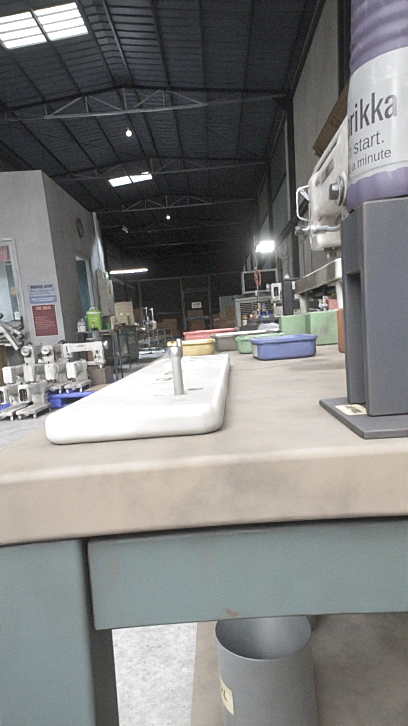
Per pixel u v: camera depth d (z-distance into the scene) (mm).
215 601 222
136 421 244
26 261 7046
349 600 220
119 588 222
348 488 204
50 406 5240
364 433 212
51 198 7208
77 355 7696
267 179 17807
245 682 652
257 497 205
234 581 220
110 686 250
